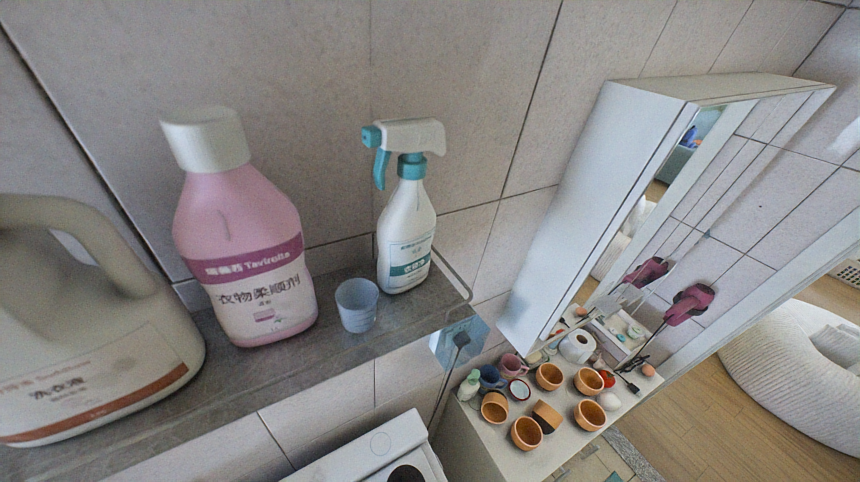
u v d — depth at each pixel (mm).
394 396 892
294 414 670
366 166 374
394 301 417
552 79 433
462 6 313
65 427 257
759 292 1016
